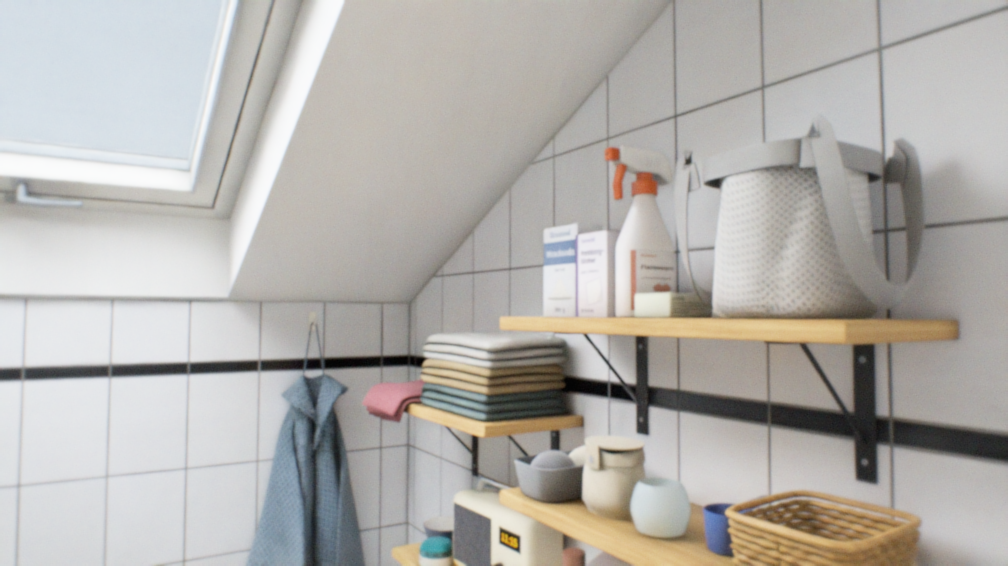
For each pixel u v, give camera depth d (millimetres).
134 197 1389
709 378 924
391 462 1736
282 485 1522
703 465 927
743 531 646
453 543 1297
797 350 810
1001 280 629
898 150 680
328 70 981
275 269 1466
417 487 1709
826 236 628
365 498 1694
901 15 716
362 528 1687
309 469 1548
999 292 630
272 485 1532
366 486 1697
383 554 1713
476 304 1481
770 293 648
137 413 1432
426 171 1266
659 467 997
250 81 1183
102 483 1391
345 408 1678
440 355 1218
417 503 1706
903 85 713
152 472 1443
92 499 1380
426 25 947
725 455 896
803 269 630
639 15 1025
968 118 658
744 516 643
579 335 1170
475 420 1093
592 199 1152
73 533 1360
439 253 1574
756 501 698
